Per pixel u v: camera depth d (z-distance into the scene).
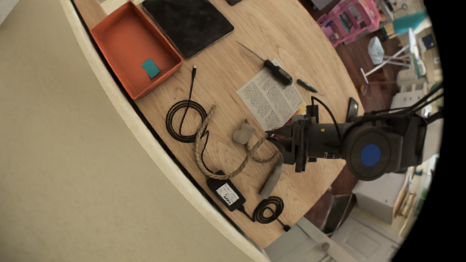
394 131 0.078
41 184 0.070
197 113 0.369
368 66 1.326
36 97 0.113
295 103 0.371
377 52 1.310
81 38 0.330
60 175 0.093
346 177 1.200
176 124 0.366
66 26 0.301
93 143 0.168
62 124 0.134
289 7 0.397
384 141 0.065
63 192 0.084
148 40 0.379
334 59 0.384
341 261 0.162
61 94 0.161
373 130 0.077
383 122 0.095
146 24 0.379
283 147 0.214
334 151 0.146
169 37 0.375
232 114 0.368
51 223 0.056
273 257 0.364
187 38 0.374
